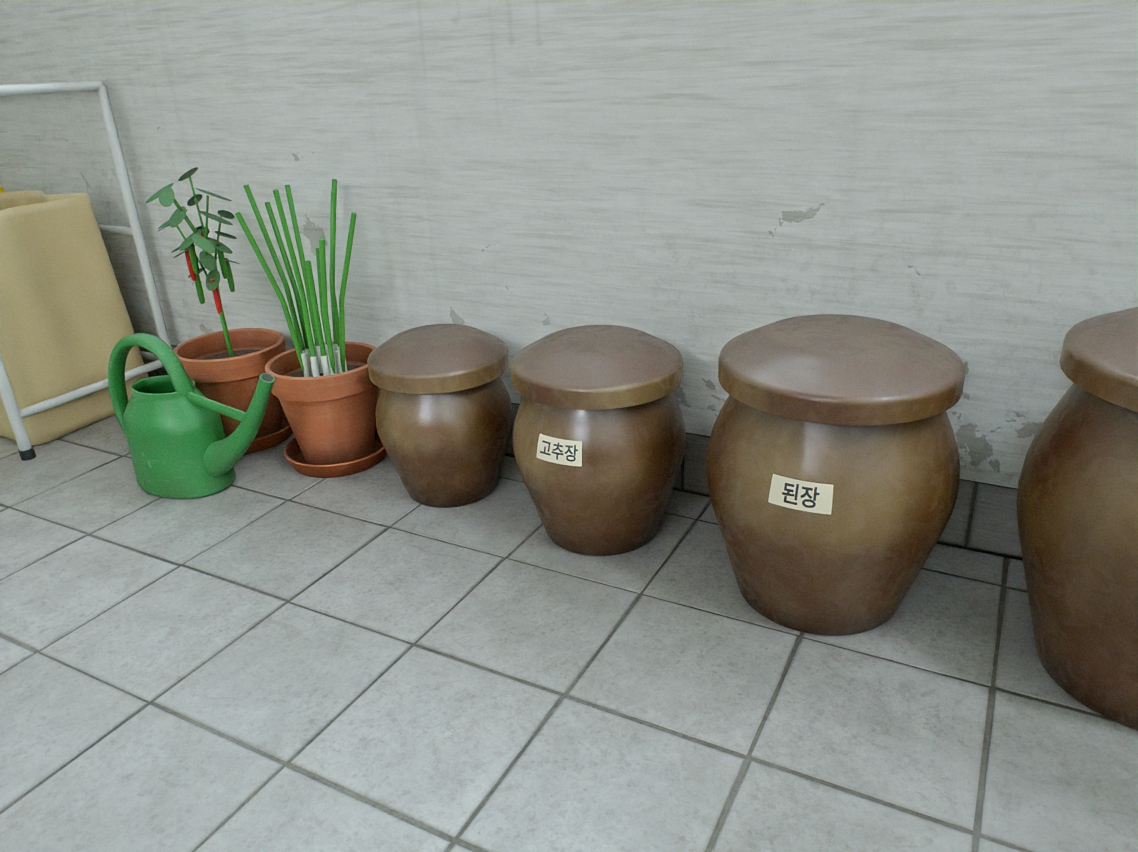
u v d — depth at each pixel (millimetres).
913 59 931
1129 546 717
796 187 1041
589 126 1137
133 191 1618
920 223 991
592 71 1106
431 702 887
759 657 932
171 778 805
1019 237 948
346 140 1335
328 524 1238
